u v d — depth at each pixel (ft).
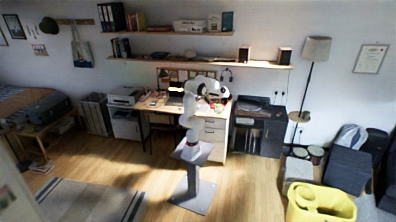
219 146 8.896
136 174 8.987
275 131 8.528
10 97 11.344
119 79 10.892
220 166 9.270
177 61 8.784
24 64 12.028
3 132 8.281
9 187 2.655
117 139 11.127
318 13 7.426
